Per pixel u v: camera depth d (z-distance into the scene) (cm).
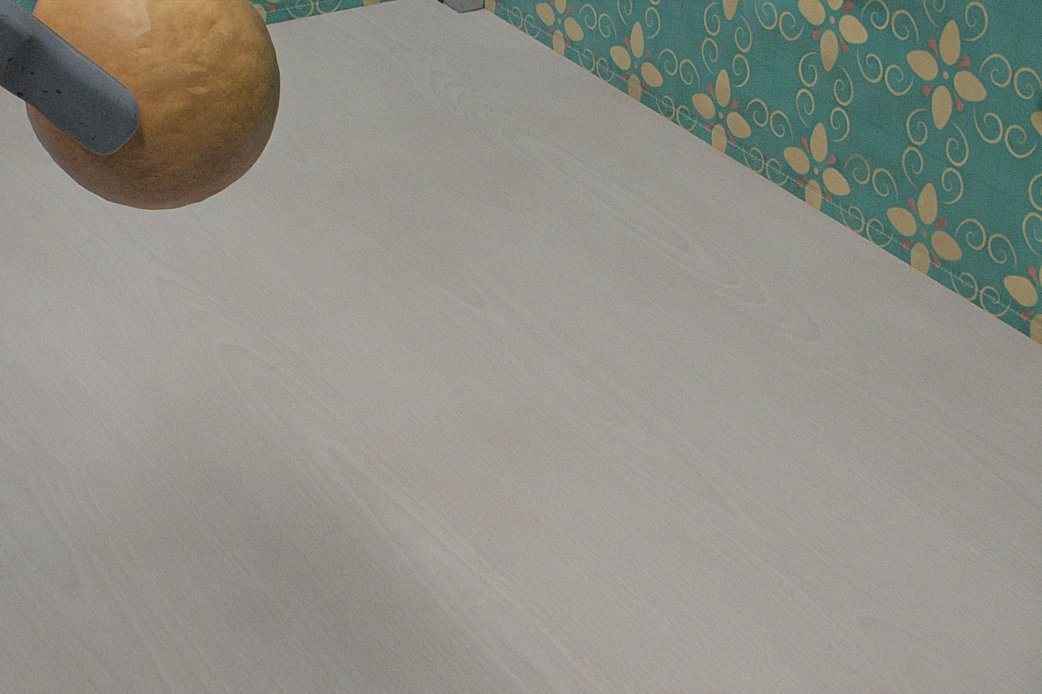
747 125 97.9
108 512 71.5
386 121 102.9
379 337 83.1
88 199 94.1
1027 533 71.5
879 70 88.2
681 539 70.7
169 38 50.8
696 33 99.7
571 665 64.4
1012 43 80.6
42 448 75.1
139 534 70.3
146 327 83.4
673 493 73.3
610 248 90.7
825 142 92.9
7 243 89.9
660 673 64.2
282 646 65.0
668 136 102.0
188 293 86.1
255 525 71.0
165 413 77.5
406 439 76.2
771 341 83.4
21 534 70.2
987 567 69.6
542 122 103.2
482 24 115.6
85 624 65.8
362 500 72.5
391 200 94.7
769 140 96.6
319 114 103.6
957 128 84.7
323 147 99.9
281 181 96.3
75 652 64.5
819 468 75.0
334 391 79.2
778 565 69.5
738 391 79.8
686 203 95.0
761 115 96.7
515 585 68.1
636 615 66.8
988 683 64.0
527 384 79.9
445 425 77.1
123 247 89.8
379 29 114.6
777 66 94.6
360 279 87.6
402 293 86.5
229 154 52.4
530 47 112.6
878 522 71.9
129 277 87.3
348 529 70.9
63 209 93.1
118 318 84.0
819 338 83.7
